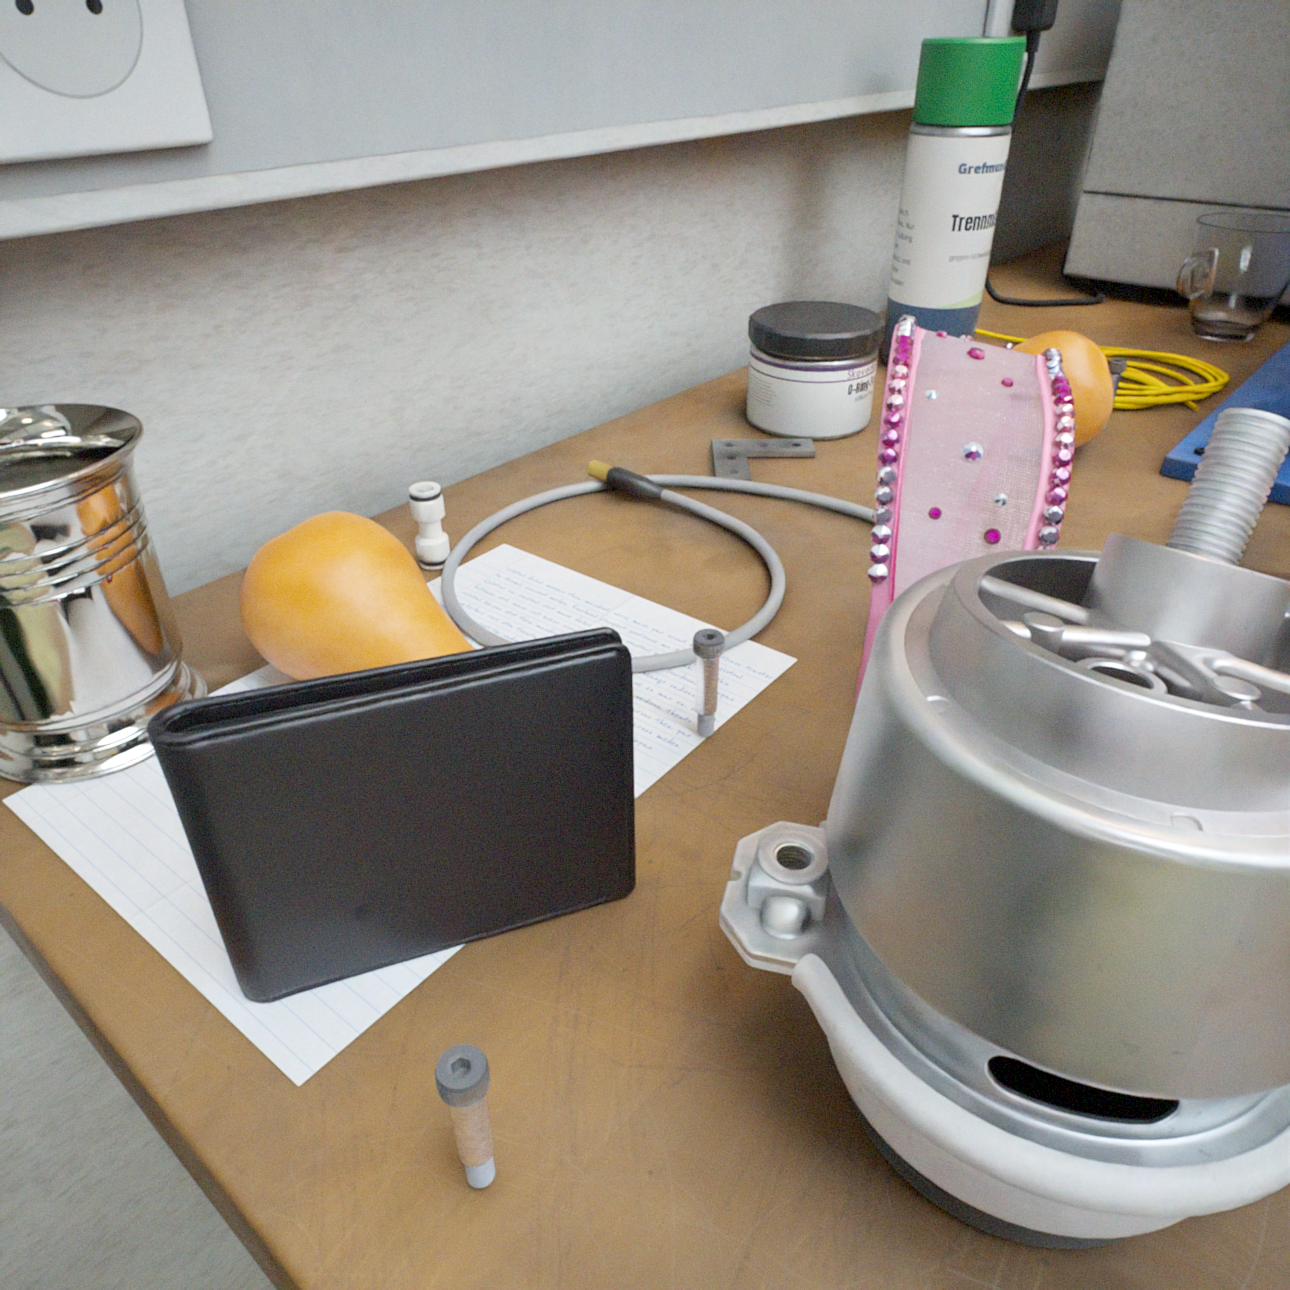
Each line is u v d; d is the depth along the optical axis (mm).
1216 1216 211
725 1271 203
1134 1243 207
